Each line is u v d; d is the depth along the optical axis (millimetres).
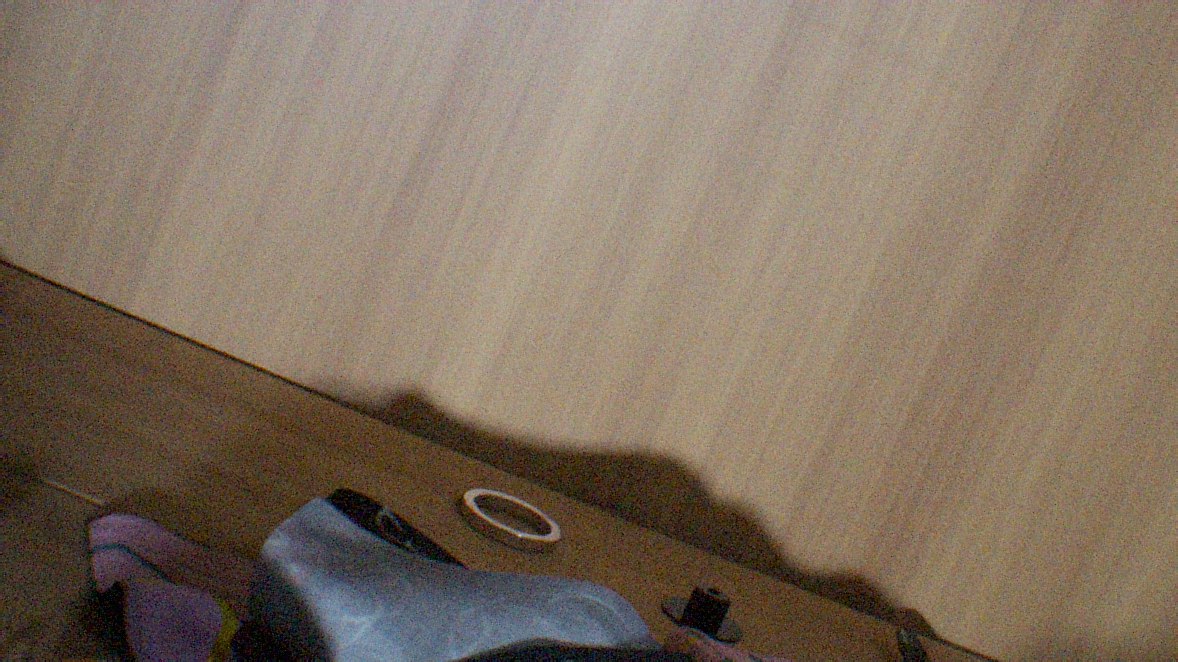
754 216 911
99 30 890
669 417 923
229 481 812
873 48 901
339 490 809
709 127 904
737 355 920
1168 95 907
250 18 891
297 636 670
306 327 913
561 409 921
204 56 893
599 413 922
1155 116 909
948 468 930
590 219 909
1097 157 911
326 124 899
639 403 922
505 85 899
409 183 904
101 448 793
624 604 715
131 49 892
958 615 941
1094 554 939
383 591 683
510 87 899
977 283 918
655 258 912
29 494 743
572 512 908
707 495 929
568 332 916
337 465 860
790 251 913
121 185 901
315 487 836
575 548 879
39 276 906
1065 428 929
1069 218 915
